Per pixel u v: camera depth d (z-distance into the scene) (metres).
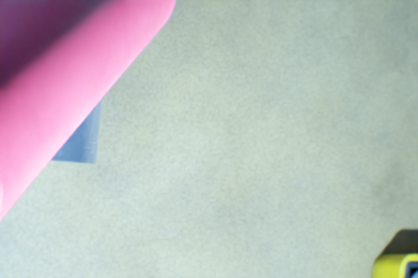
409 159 1.940
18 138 0.234
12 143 0.231
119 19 0.299
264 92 1.725
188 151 1.640
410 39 1.927
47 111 0.249
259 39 1.713
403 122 1.925
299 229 1.785
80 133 0.549
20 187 0.241
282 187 1.757
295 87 1.764
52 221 1.503
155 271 1.613
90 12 0.284
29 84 0.244
